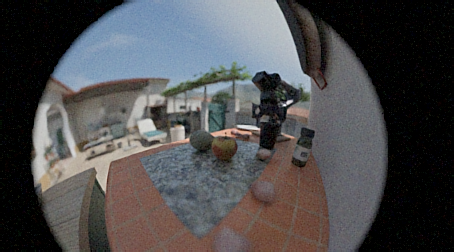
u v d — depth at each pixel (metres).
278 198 0.122
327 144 0.152
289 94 0.442
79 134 2.485
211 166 0.210
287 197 0.120
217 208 0.115
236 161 0.230
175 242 0.072
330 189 0.092
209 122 2.413
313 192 0.114
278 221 0.088
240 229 0.087
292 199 0.114
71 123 1.655
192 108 7.763
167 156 0.254
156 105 5.253
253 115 0.333
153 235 0.075
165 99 5.926
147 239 0.069
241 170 0.195
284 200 0.116
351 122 0.051
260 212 0.105
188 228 0.089
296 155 0.197
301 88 2.742
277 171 0.187
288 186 0.142
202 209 0.114
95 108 2.884
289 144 0.364
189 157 0.249
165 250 0.062
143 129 3.447
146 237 0.071
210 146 0.267
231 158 0.244
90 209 0.106
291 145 0.353
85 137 2.848
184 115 3.964
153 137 2.744
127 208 0.100
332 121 0.127
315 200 0.098
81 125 2.470
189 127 4.266
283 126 2.065
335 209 0.056
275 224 0.085
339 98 0.077
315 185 0.128
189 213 0.108
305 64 0.146
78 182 0.118
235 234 0.066
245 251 0.051
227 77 2.631
